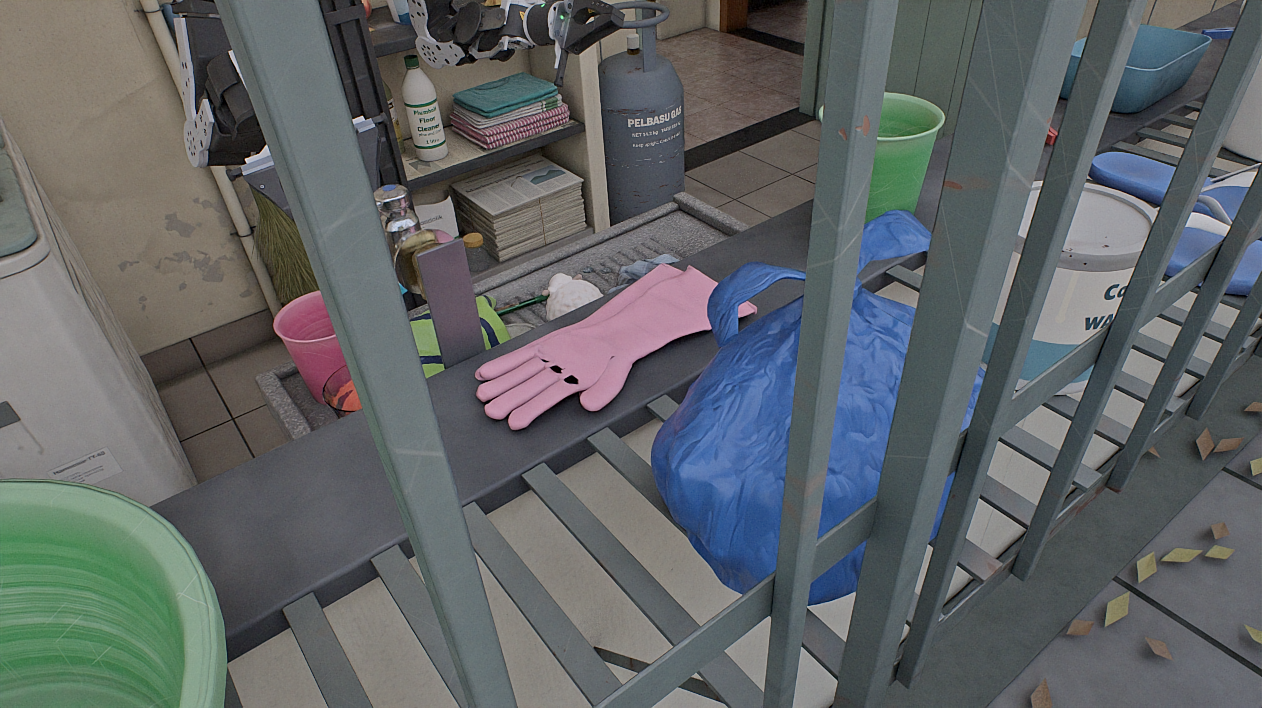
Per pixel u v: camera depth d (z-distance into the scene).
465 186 2.440
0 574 0.428
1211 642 1.427
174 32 1.827
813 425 0.228
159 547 0.382
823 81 3.271
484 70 2.367
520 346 0.687
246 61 0.096
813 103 3.400
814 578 0.310
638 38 2.414
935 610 0.405
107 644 0.438
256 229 2.180
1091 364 0.400
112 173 1.912
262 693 0.539
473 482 0.564
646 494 0.549
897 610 0.343
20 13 1.676
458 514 0.153
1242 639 1.429
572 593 0.715
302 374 0.999
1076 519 1.648
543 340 0.687
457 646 0.174
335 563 0.515
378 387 0.127
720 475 0.432
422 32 1.290
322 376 0.984
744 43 4.257
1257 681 1.369
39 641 0.445
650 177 2.544
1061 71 0.203
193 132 0.999
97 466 1.363
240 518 0.550
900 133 0.801
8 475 1.284
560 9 1.097
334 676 0.455
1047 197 0.264
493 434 0.602
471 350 0.679
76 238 1.932
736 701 0.430
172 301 2.137
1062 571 1.552
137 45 1.822
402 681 0.626
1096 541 1.603
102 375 1.305
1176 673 1.386
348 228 0.111
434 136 2.139
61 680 0.455
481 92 2.260
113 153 1.894
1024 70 0.196
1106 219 0.566
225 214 2.112
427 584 0.167
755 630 1.019
